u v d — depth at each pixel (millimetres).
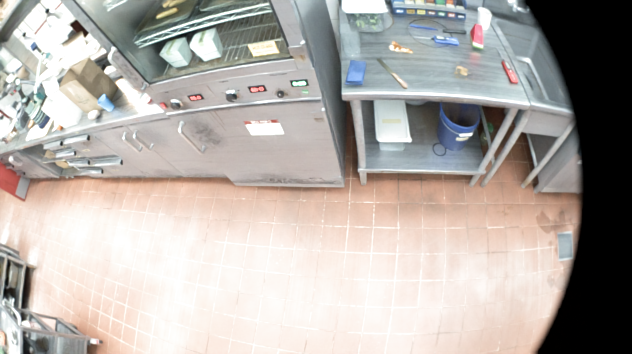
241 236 1936
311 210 1850
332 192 1849
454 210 1520
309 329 1553
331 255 1693
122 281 2111
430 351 1244
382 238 1626
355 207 1760
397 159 1536
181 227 2121
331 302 1579
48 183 3147
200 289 1875
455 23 991
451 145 1386
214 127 1321
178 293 1913
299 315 1608
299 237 1806
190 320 1806
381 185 1755
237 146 1453
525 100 741
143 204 2342
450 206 1539
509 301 1143
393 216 1653
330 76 1222
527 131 907
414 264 1495
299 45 802
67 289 2302
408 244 1555
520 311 1075
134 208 2362
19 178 3206
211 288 1853
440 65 936
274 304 1682
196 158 1763
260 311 1690
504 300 1164
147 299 1972
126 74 949
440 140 1455
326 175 1592
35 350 1340
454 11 943
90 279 2239
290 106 1094
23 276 2409
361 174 1656
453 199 1547
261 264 1814
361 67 1022
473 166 1348
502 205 1389
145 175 2158
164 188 2328
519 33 906
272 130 1269
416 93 928
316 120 1148
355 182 1823
